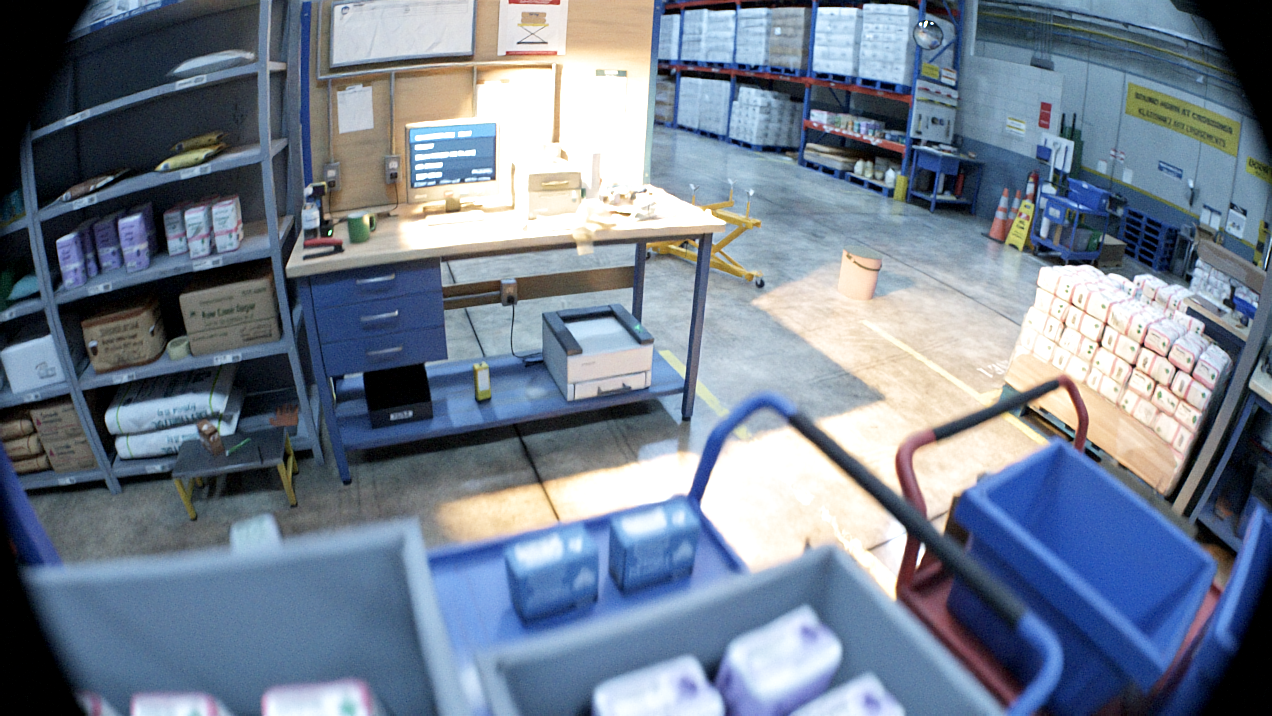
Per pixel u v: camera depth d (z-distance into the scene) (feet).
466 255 6.378
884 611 1.735
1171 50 20.907
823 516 7.092
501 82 7.524
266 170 5.337
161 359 5.768
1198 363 5.801
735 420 3.029
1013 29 32.302
